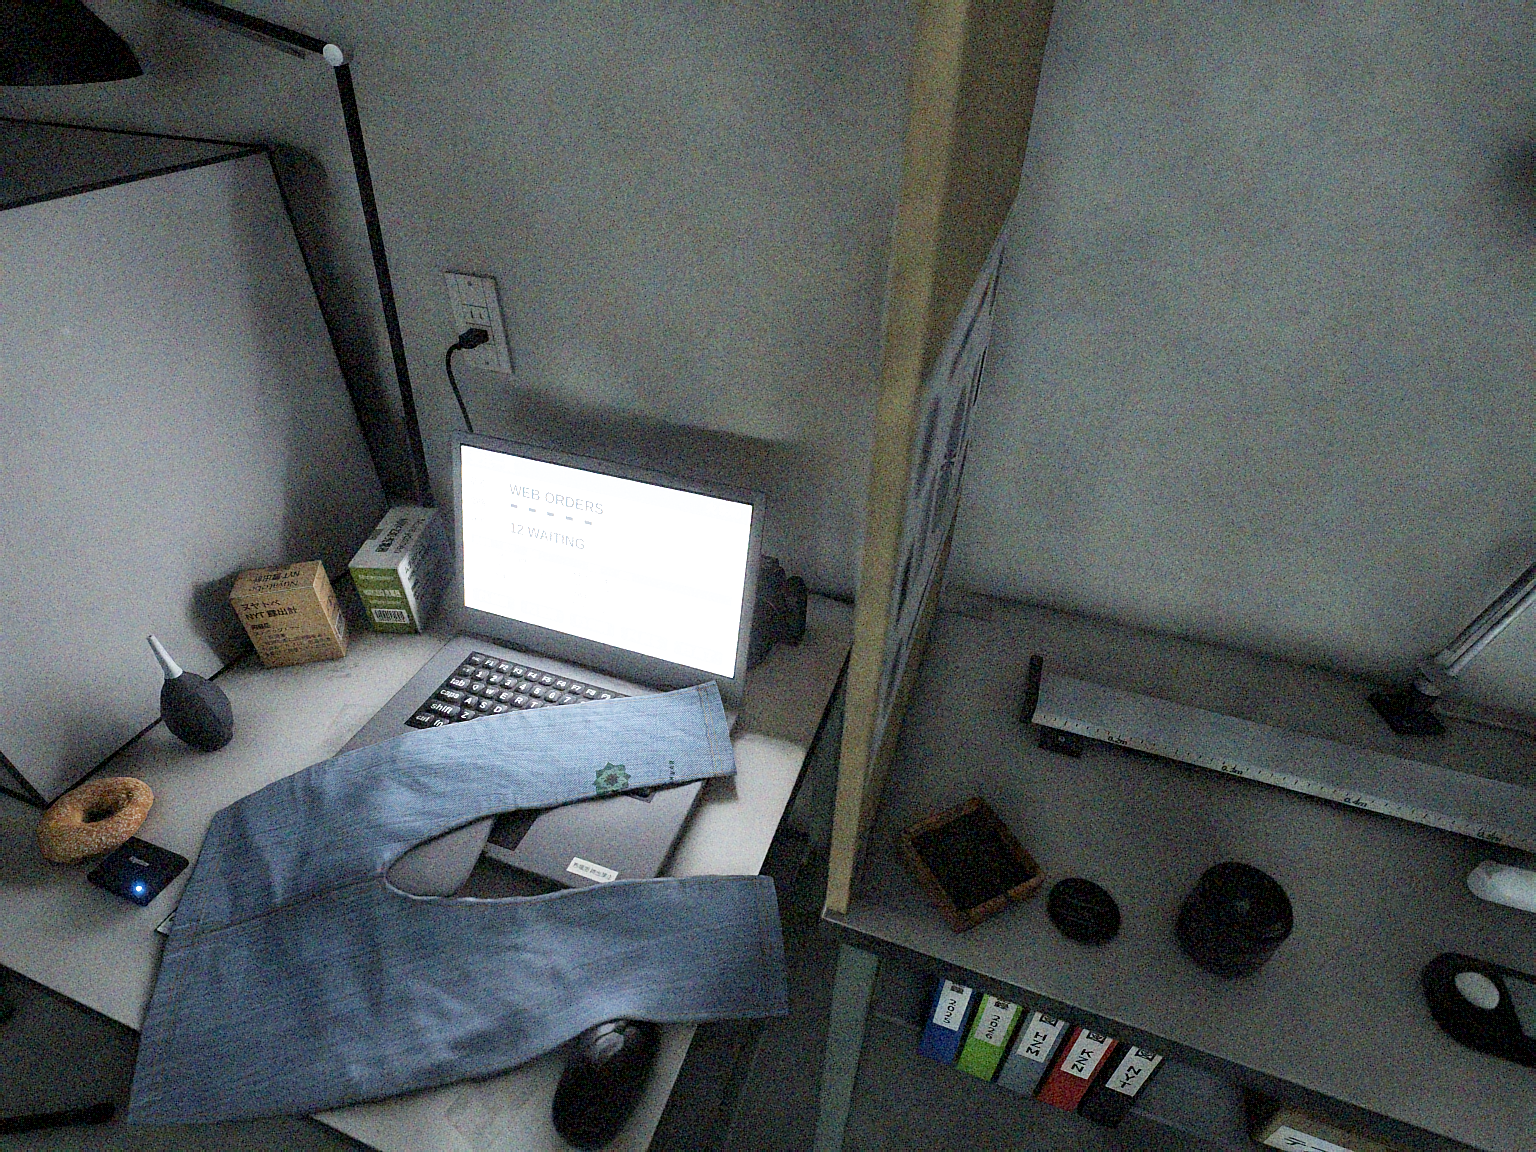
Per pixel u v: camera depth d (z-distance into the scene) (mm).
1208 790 743
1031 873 658
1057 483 863
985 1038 992
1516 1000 575
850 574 1034
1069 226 715
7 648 722
